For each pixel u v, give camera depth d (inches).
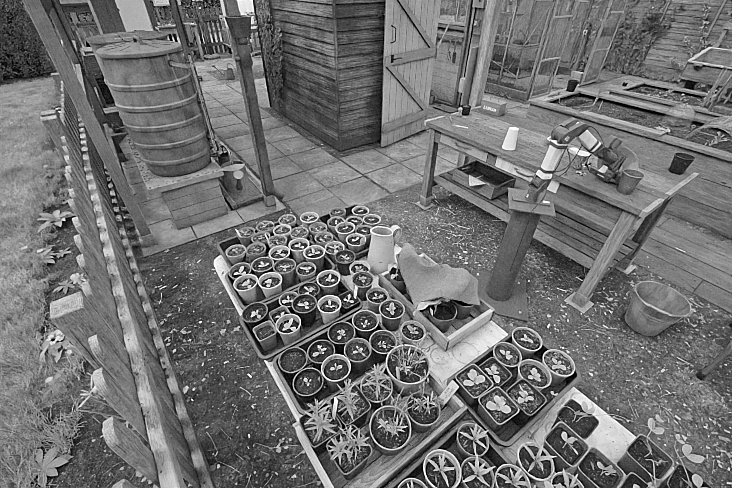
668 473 34.55
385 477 32.04
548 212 71.07
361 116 161.88
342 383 39.93
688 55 266.06
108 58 87.48
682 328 84.46
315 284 51.90
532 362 41.11
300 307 47.90
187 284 96.16
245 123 198.63
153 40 99.02
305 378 40.15
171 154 103.48
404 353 38.96
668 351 79.25
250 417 67.47
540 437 37.40
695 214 118.28
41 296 89.61
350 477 33.04
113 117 137.56
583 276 99.04
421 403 34.61
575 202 81.07
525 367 41.04
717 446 63.07
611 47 304.74
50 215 118.58
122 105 94.48
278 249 57.98
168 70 92.89
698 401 69.87
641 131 122.24
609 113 146.97
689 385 72.60
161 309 88.95
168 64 92.51
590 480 31.47
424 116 181.88
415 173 149.23
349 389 34.60
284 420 67.05
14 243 108.86
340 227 62.63
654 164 85.81
